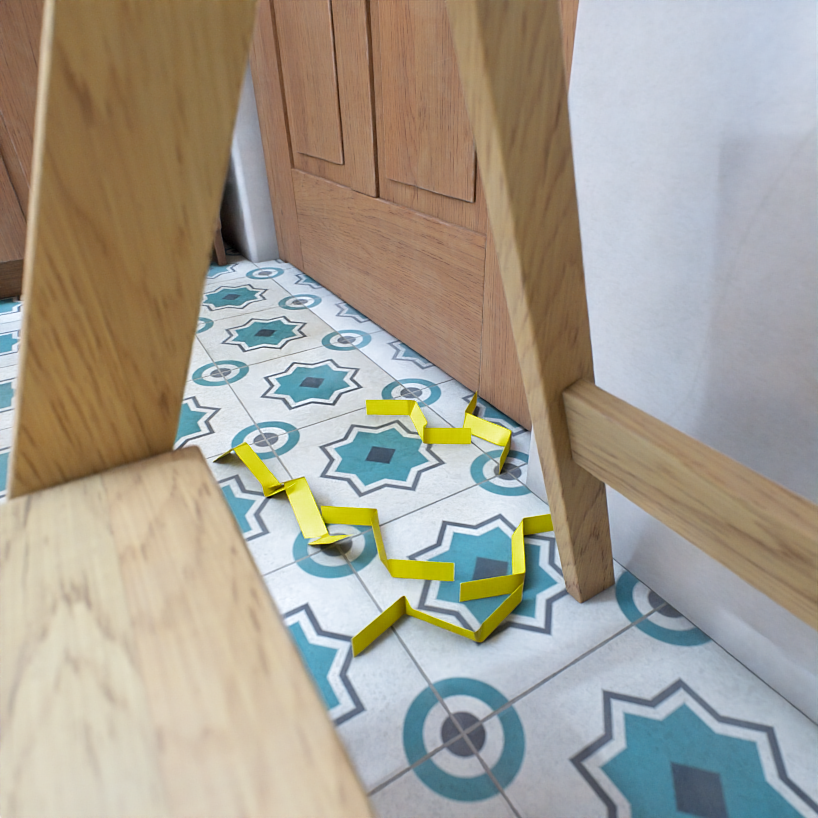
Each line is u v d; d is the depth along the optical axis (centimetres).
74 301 19.2
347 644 42.9
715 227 33.1
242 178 116.2
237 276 117.8
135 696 14.2
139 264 19.7
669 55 32.5
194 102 18.4
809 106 27.5
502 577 45.3
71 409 20.7
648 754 35.7
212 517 19.7
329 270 103.4
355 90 76.3
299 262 116.4
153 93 17.7
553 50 21.8
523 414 64.8
